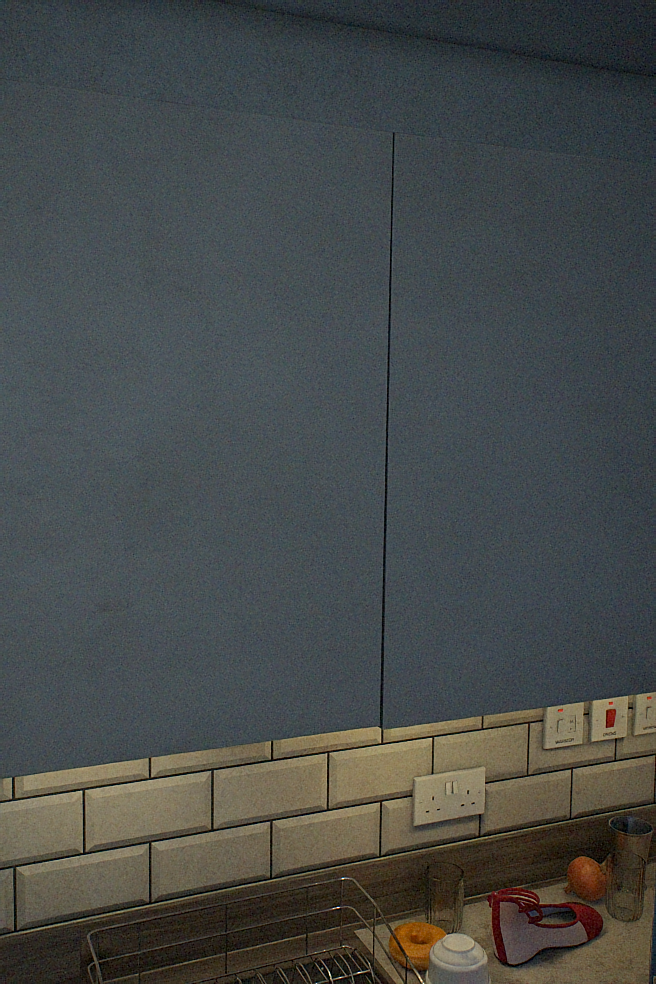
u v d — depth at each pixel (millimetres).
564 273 1272
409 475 1212
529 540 1294
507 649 1298
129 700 1099
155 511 1089
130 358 1060
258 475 1133
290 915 1632
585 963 1581
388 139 1154
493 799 1786
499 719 1773
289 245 1118
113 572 1077
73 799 1476
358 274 1156
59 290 1023
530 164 1234
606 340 1310
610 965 1577
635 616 1380
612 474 1337
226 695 1145
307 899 1518
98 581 1071
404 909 1721
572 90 1704
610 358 1315
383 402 1187
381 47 1555
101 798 1492
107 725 1092
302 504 1159
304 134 1112
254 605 1148
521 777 1813
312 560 1171
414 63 1580
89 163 1022
